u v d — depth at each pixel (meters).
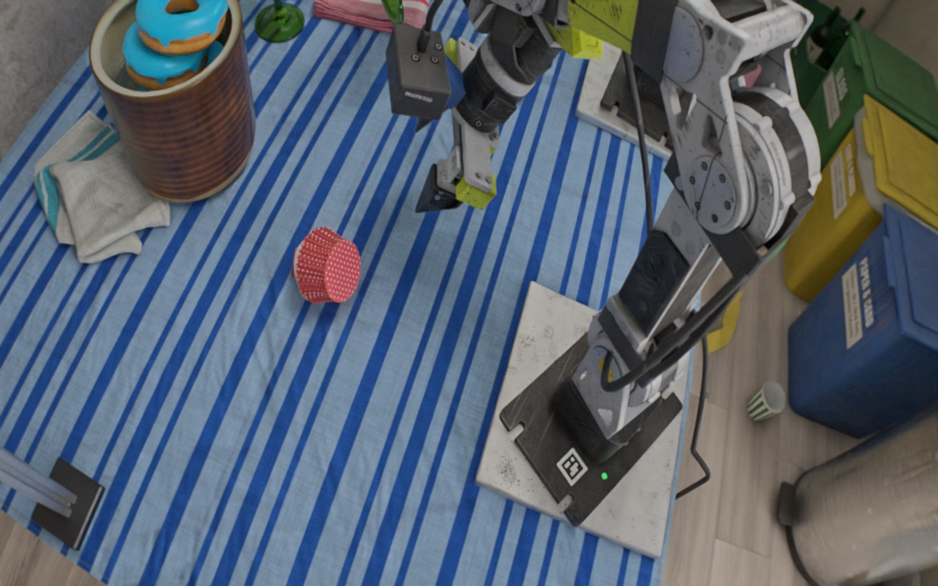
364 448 0.573
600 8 0.356
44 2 0.604
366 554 0.532
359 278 0.647
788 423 1.508
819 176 0.318
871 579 1.163
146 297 0.589
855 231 1.408
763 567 1.328
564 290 0.689
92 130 0.656
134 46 0.524
